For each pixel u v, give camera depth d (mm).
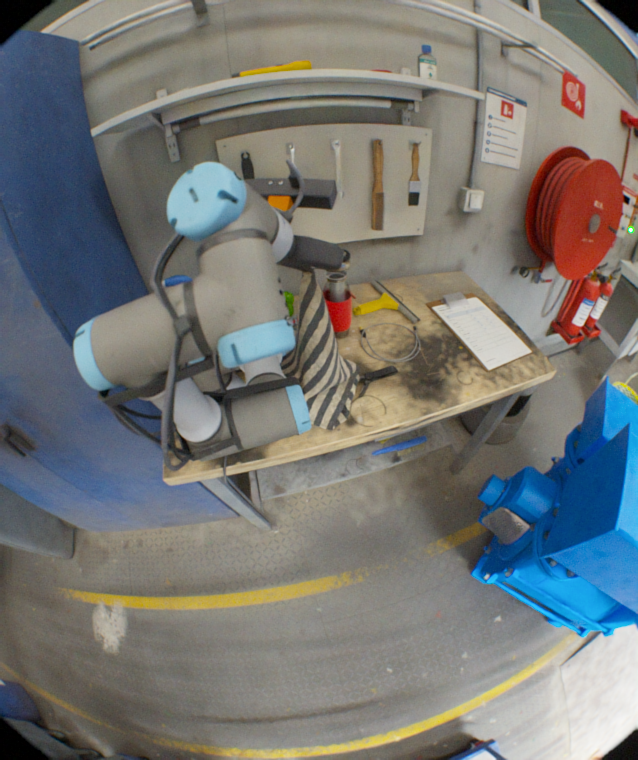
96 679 596
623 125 428
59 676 485
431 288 983
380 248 927
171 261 766
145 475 794
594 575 363
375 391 706
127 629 883
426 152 662
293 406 374
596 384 1684
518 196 827
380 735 564
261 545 1248
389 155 661
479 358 751
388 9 280
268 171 636
